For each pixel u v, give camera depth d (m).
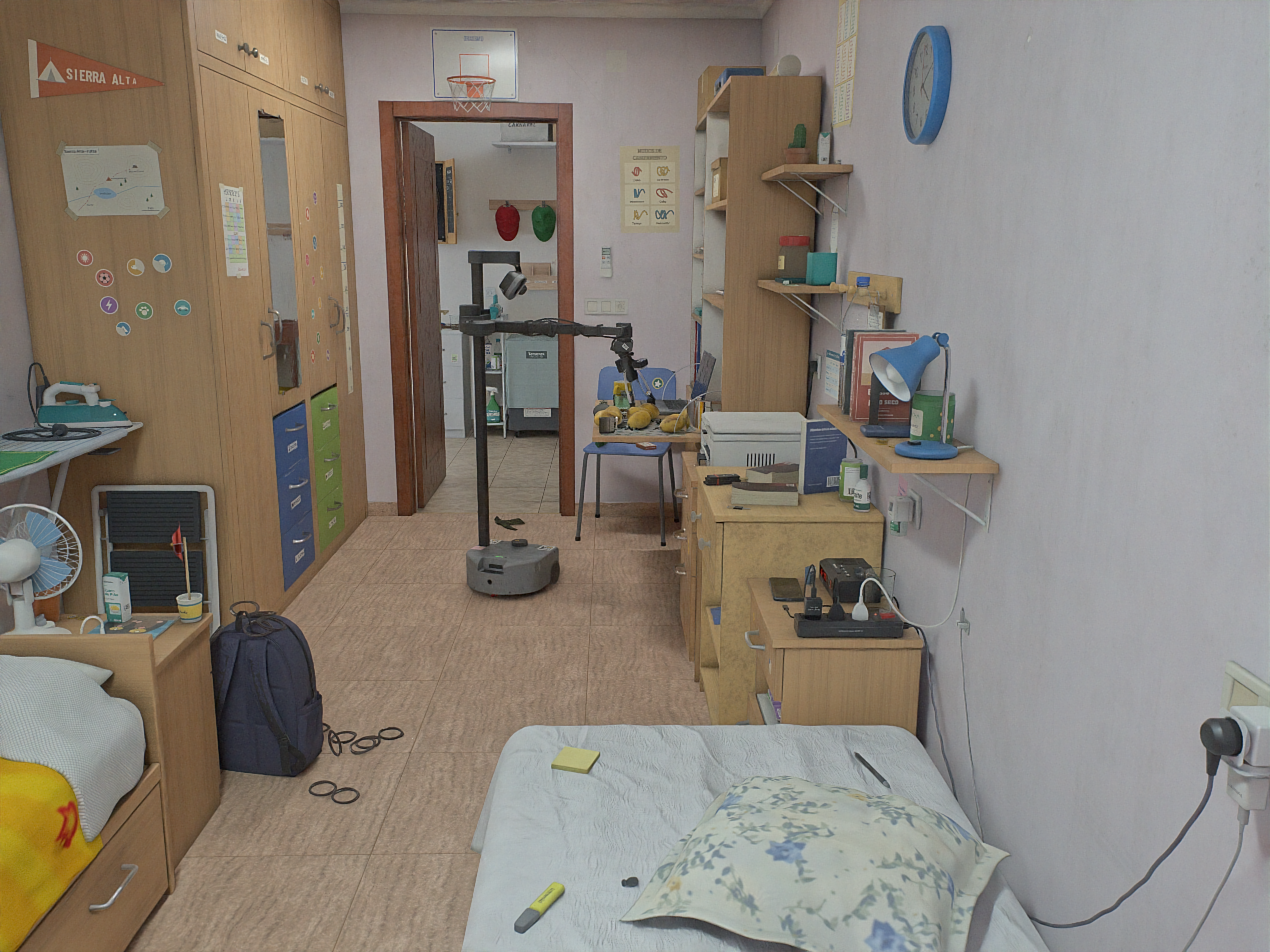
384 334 5.343
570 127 5.126
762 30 5.033
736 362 3.742
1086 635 1.604
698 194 5.047
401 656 3.698
